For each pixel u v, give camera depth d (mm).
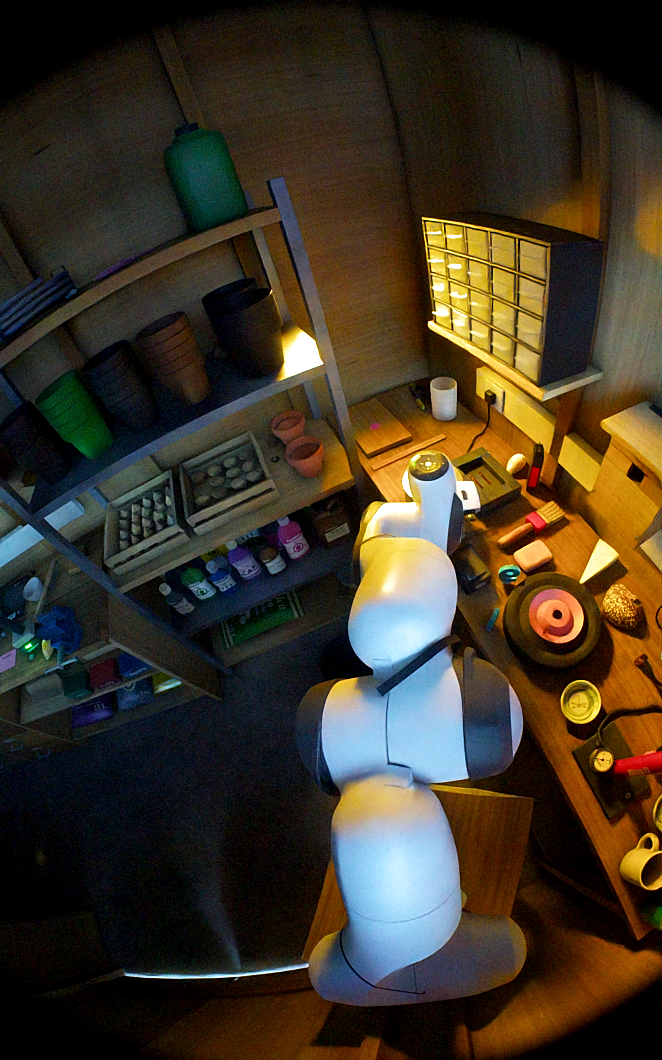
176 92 450
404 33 352
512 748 253
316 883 1179
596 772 549
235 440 1291
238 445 1425
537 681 708
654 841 378
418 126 621
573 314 536
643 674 632
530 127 385
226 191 531
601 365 646
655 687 605
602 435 747
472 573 845
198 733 1696
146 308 926
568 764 588
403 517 623
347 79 538
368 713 301
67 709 1734
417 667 307
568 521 906
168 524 1202
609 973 277
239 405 844
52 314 524
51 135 420
